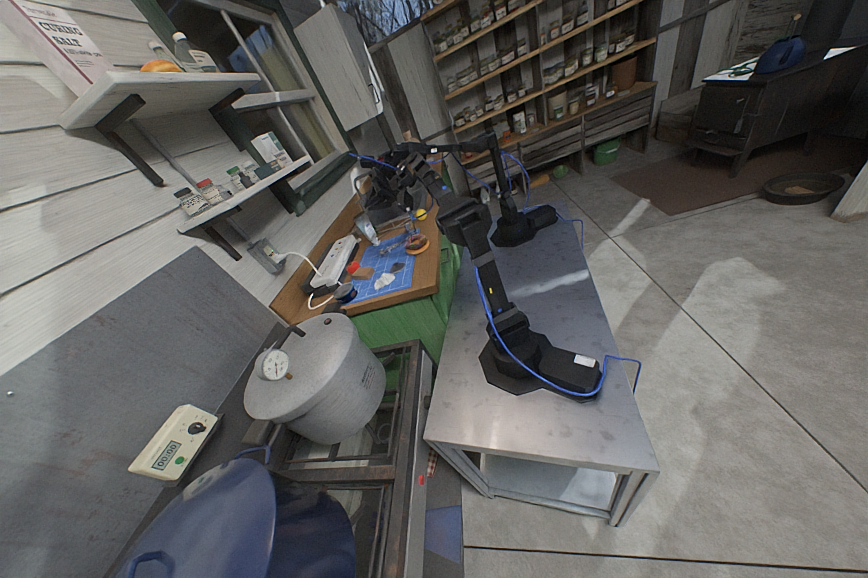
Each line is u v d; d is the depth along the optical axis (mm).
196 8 1949
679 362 1166
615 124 2434
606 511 828
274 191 1101
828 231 1329
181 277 707
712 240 1559
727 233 1554
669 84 2522
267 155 965
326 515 480
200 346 708
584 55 2337
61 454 463
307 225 1283
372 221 1662
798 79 1473
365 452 1262
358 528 968
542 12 2260
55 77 587
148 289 635
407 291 850
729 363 1092
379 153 2624
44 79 570
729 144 1796
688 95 2454
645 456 470
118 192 639
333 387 571
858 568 673
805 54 1455
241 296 854
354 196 1795
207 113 925
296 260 1155
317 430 621
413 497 589
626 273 1630
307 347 638
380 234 1342
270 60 1579
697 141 2020
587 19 2170
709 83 1827
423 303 895
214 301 771
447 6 2085
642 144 2574
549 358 622
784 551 731
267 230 1040
